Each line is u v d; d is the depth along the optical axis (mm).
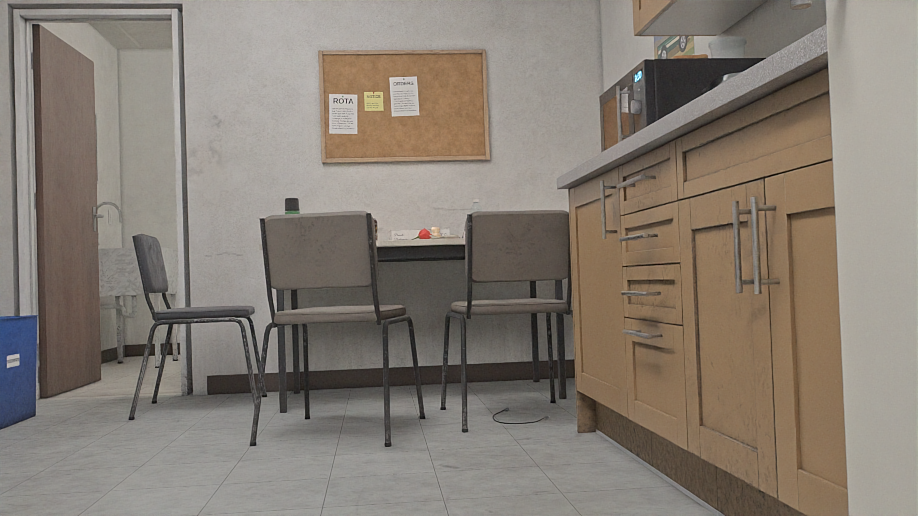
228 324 4240
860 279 873
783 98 1367
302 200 4295
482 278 3049
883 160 827
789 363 1375
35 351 3692
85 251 4843
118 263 5716
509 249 3050
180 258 4225
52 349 4349
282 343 3548
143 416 3575
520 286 4396
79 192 4782
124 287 5726
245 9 4292
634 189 2188
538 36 4443
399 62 4350
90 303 4893
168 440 2991
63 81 4605
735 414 1609
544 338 4402
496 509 1959
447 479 2268
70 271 4616
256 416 2853
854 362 889
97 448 2886
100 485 2336
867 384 867
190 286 4226
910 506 802
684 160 1822
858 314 879
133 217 6823
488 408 3471
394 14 4369
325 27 4331
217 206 4251
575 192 2798
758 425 1495
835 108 910
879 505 853
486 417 3250
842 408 1236
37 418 3621
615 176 2329
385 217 4335
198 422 3367
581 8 4471
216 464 2560
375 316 2859
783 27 2508
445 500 2054
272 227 2867
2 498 2226
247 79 4283
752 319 1506
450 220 4369
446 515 1923
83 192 4842
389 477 2314
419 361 4332
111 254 5710
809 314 1322
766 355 1456
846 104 889
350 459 2566
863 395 875
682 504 1947
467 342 4360
